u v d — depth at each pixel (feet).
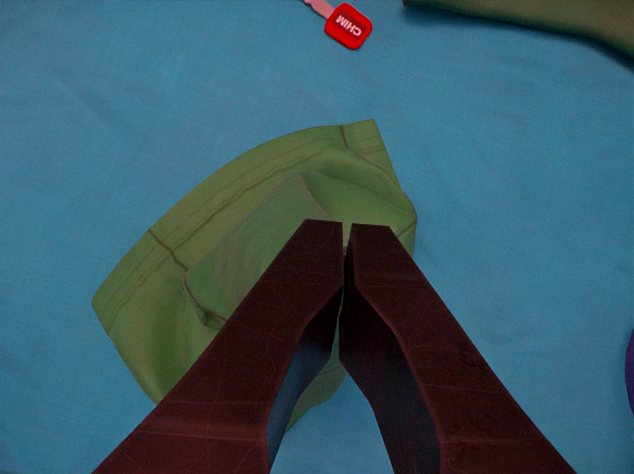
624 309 0.946
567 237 0.946
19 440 0.773
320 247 0.318
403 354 0.257
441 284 0.899
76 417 0.789
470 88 0.953
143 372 0.736
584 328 0.929
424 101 0.936
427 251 0.903
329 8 0.919
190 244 0.833
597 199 0.964
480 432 0.223
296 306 0.275
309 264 0.304
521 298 0.918
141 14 0.879
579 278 0.939
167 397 0.222
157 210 0.844
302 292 0.284
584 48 1.000
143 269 0.804
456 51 0.958
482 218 0.925
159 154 0.855
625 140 0.989
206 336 0.760
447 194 0.921
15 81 0.835
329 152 0.860
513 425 0.227
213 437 0.209
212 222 0.847
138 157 0.850
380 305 0.282
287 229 0.521
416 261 0.898
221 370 0.236
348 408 0.851
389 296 0.288
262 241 0.545
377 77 0.928
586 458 0.901
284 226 0.531
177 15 0.888
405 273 0.305
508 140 0.951
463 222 0.919
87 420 0.791
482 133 0.945
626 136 0.990
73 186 0.829
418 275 0.305
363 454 0.846
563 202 0.953
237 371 0.237
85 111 0.846
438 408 0.231
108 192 0.836
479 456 0.213
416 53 0.945
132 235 0.833
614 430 0.915
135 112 0.858
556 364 0.913
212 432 0.211
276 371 0.239
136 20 0.876
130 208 0.838
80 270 0.815
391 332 0.270
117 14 0.873
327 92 0.911
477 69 0.959
